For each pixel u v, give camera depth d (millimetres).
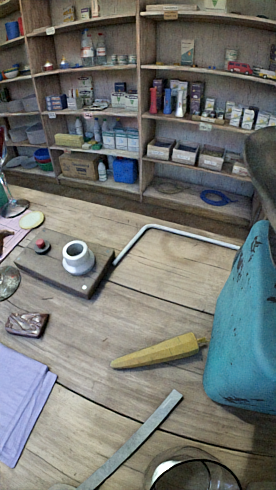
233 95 1349
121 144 1728
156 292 356
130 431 213
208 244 427
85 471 175
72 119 1982
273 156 157
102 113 1498
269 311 148
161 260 402
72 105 1577
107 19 1018
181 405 235
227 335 206
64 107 1658
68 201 534
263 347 130
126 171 1913
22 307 333
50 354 282
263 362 124
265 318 144
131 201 2006
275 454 174
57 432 207
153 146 1576
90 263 359
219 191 1917
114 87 1623
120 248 424
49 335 302
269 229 154
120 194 2035
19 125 2256
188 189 1936
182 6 850
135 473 175
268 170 148
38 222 472
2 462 167
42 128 1900
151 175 2025
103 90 1672
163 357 261
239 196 1867
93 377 262
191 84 1408
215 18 891
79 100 1581
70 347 291
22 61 1654
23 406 222
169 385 254
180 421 220
